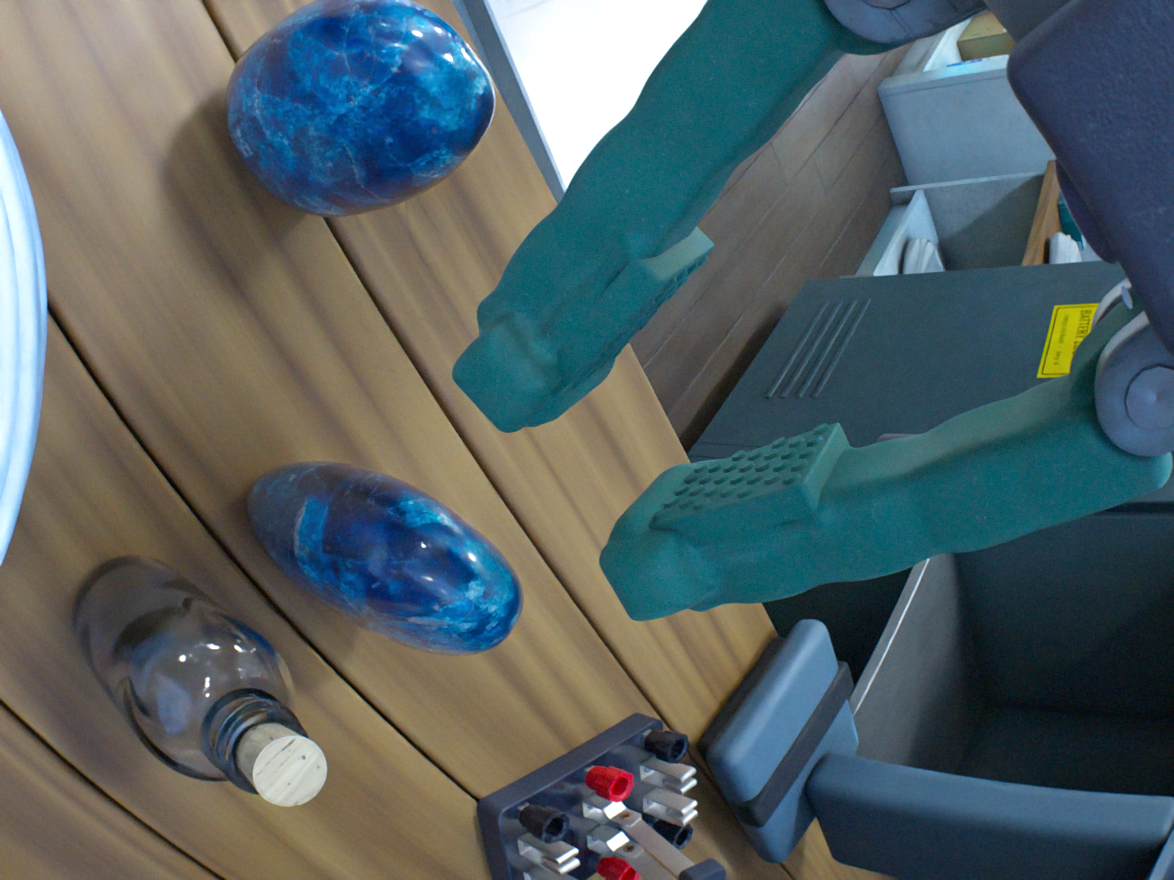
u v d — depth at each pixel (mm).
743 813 348
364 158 187
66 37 190
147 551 201
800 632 393
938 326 1117
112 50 200
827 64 110
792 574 128
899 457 122
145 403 205
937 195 1764
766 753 353
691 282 1282
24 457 137
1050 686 917
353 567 173
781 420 1116
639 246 124
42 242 186
